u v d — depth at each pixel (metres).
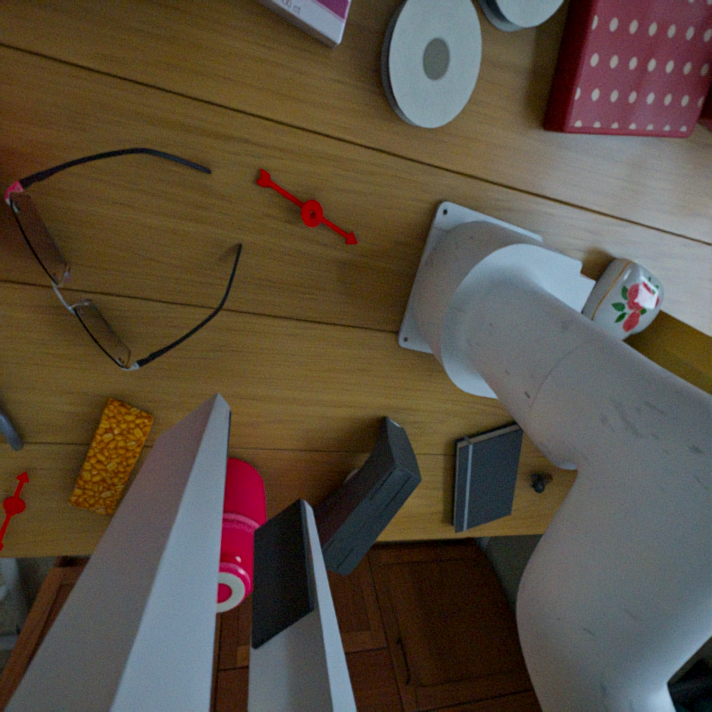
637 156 0.377
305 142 0.307
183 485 0.070
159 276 0.327
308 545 0.112
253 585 0.111
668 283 0.457
